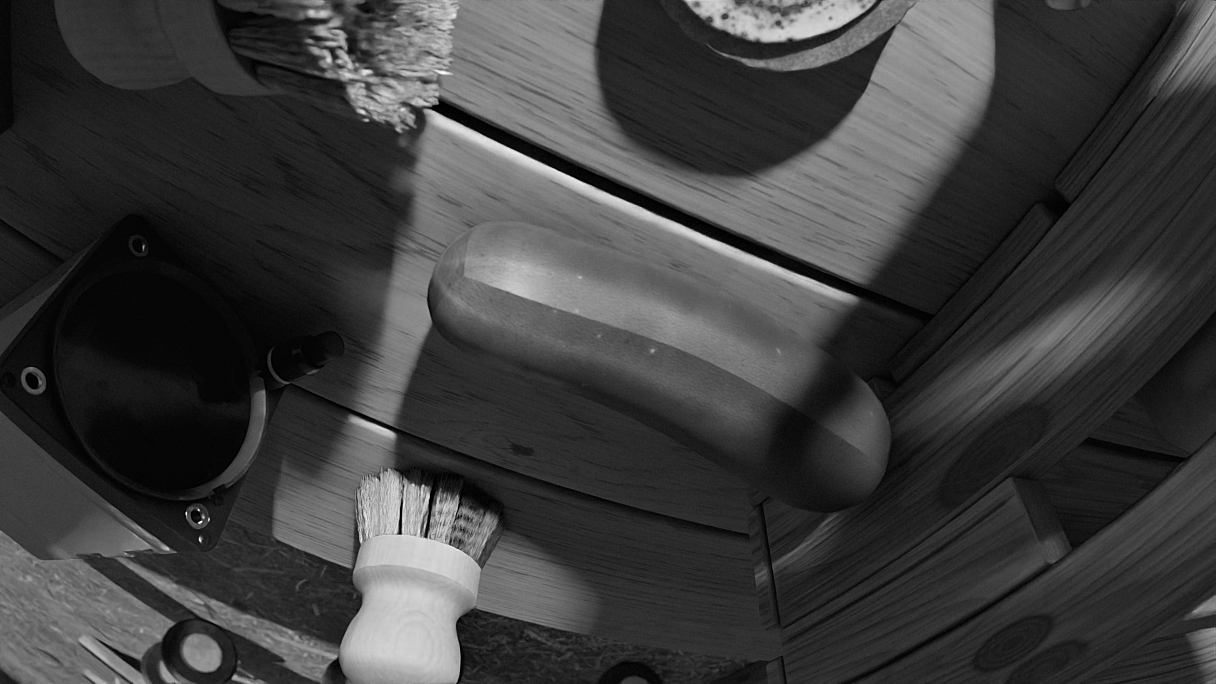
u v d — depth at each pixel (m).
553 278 0.174
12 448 0.151
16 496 0.166
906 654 0.142
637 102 0.191
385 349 0.229
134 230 0.208
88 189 0.212
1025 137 0.192
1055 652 0.104
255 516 0.282
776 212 0.202
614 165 0.198
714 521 0.263
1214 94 0.151
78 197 0.214
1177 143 0.156
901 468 0.189
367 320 0.224
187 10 0.129
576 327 0.170
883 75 0.186
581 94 0.191
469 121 0.201
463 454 0.255
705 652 0.323
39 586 1.983
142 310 0.195
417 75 0.155
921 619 0.145
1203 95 0.154
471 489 0.257
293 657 1.870
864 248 0.207
